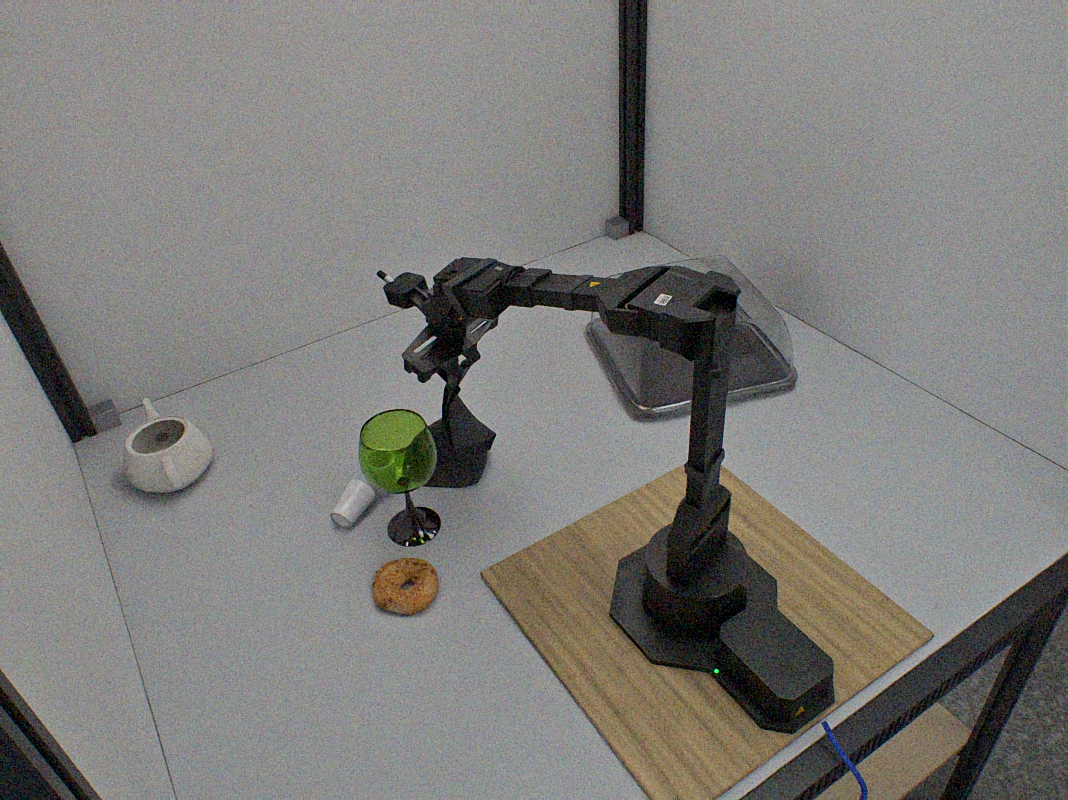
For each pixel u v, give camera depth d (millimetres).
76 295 1331
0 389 946
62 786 378
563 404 1407
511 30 1511
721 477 1232
